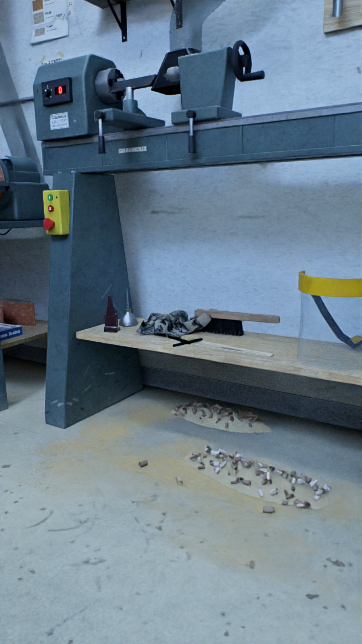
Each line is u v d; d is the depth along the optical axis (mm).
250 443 1572
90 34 1925
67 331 1663
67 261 1644
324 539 1114
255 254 1735
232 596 957
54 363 1702
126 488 1333
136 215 1977
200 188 1800
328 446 1542
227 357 1387
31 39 2081
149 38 1791
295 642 853
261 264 1730
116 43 1870
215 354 1407
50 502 1277
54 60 2044
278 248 1686
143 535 1140
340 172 1530
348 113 1168
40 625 899
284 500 1253
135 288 2053
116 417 1789
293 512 1213
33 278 2375
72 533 1153
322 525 1163
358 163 1497
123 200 1997
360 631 872
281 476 1341
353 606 927
